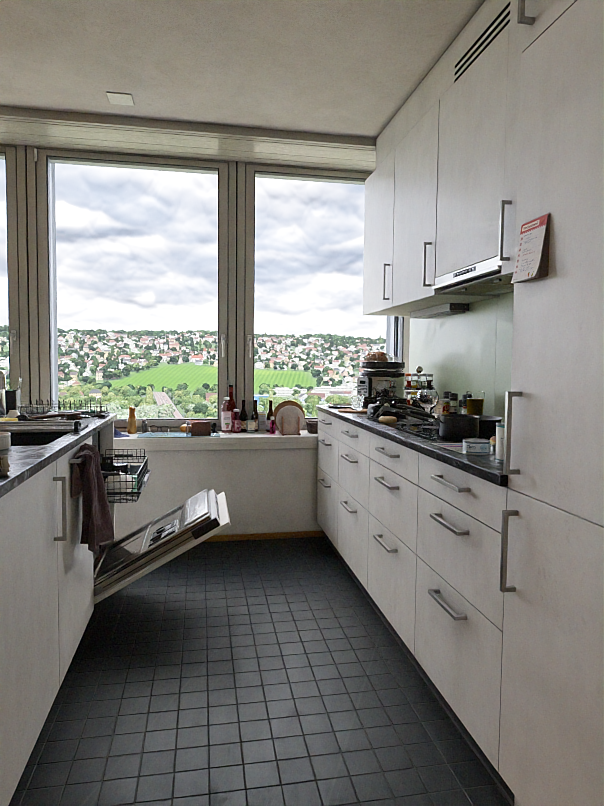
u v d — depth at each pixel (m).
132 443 3.579
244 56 2.650
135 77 2.858
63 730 1.806
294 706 1.946
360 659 2.259
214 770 1.637
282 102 3.115
